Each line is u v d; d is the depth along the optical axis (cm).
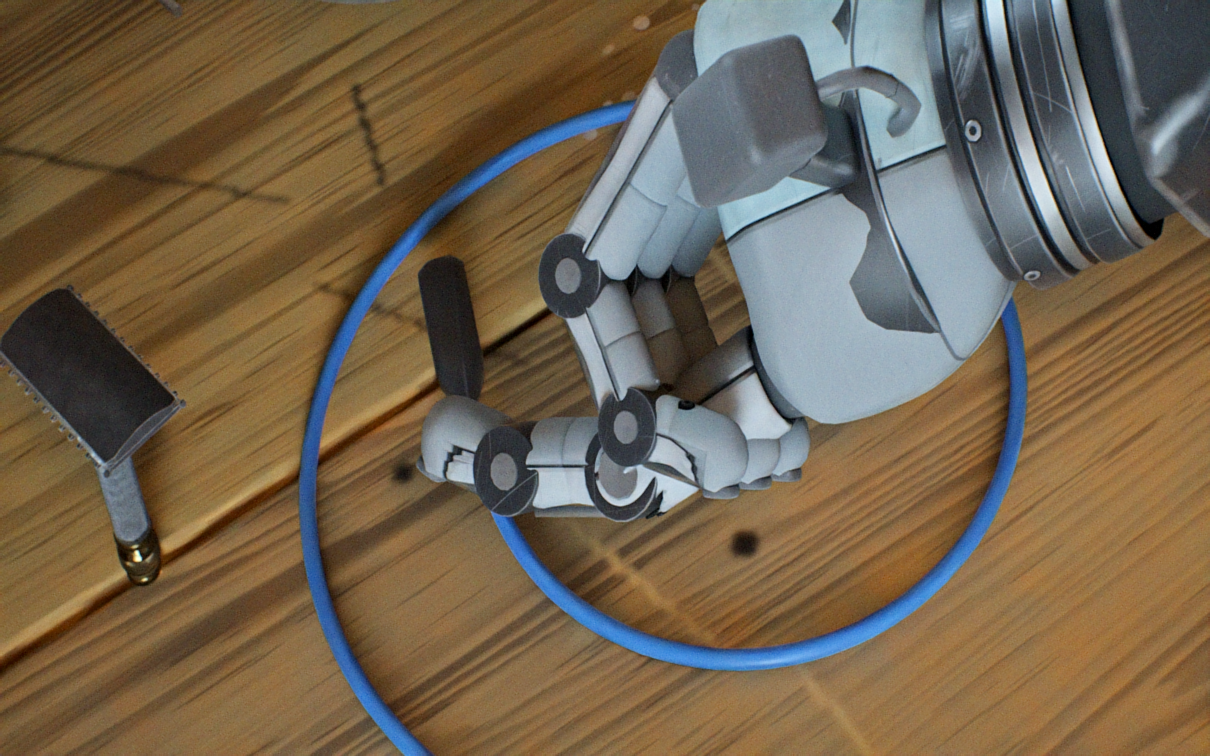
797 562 61.3
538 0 72.7
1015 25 48.8
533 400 64.7
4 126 71.7
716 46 51.0
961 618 60.0
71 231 69.3
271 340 66.5
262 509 63.5
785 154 44.4
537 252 67.4
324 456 64.6
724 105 44.5
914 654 59.6
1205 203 50.0
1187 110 46.9
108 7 74.0
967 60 49.1
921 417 63.4
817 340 51.0
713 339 56.7
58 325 58.7
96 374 57.8
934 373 51.9
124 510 60.6
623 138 52.7
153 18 73.6
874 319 50.9
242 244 68.5
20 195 70.2
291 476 64.3
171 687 60.8
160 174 70.2
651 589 61.2
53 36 73.6
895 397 52.0
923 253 50.3
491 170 68.7
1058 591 60.2
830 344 51.1
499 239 67.8
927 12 50.4
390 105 70.9
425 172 69.4
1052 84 48.4
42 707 60.8
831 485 62.4
